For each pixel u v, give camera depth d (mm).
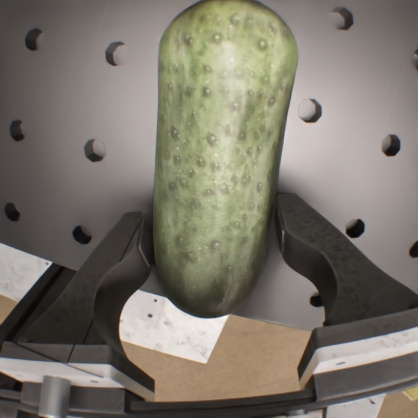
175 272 130
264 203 125
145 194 167
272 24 94
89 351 83
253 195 118
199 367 1221
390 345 75
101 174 162
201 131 106
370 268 103
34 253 182
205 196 114
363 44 136
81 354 82
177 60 99
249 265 133
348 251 109
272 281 188
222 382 1259
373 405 80
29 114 149
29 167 160
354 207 169
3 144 154
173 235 125
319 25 133
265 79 99
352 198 167
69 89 145
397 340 75
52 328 99
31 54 136
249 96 100
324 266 112
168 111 110
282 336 1154
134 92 146
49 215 171
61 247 180
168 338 548
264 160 116
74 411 87
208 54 94
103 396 86
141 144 157
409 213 170
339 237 114
